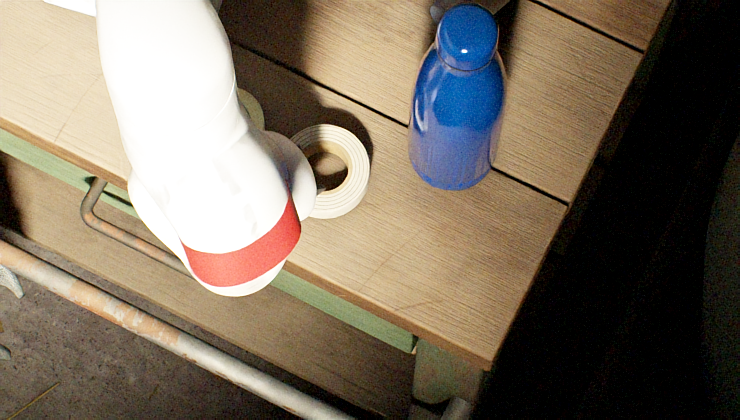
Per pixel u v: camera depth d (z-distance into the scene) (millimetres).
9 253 1939
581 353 2564
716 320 1627
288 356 2306
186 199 1400
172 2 1297
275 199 1420
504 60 1729
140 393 2541
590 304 2582
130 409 2535
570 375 2556
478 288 1673
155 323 1923
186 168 1396
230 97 1355
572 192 1698
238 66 1724
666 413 1887
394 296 1670
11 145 1861
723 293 1580
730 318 1565
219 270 1443
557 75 1726
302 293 1836
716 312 1623
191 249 1434
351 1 1742
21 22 1732
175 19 1295
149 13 1294
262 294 2325
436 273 1676
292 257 1678
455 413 1903
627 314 1913
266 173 1410
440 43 1459
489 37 1453
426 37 1734
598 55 1732
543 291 2332
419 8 1741
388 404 2292
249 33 1733
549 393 2549
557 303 2581
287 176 1571
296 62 1726
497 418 2539
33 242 2355
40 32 1730
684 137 2642
